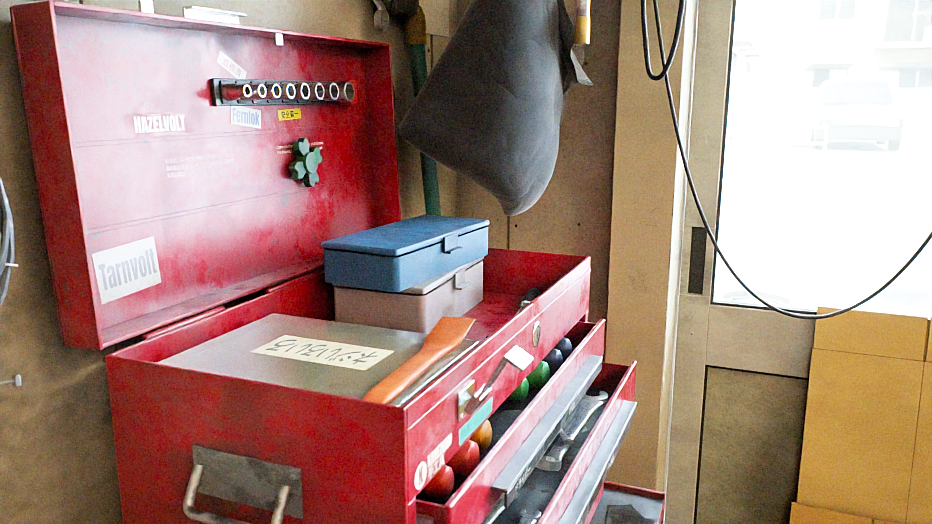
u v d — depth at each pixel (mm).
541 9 989
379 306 839
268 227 864
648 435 1272
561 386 789
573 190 1353
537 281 1012
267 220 862
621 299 1244
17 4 568
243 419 562
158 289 715
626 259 1227
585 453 722
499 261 1028
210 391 569
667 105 1155
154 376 589
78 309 608
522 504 703
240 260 822
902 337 1190
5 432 620
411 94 1237
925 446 1188
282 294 814
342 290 852
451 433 584
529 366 766
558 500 637
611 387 976
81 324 610
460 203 1440
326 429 533
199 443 585
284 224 892
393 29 1163
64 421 672
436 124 964
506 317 925
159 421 597
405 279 811
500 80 965
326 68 961
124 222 675
